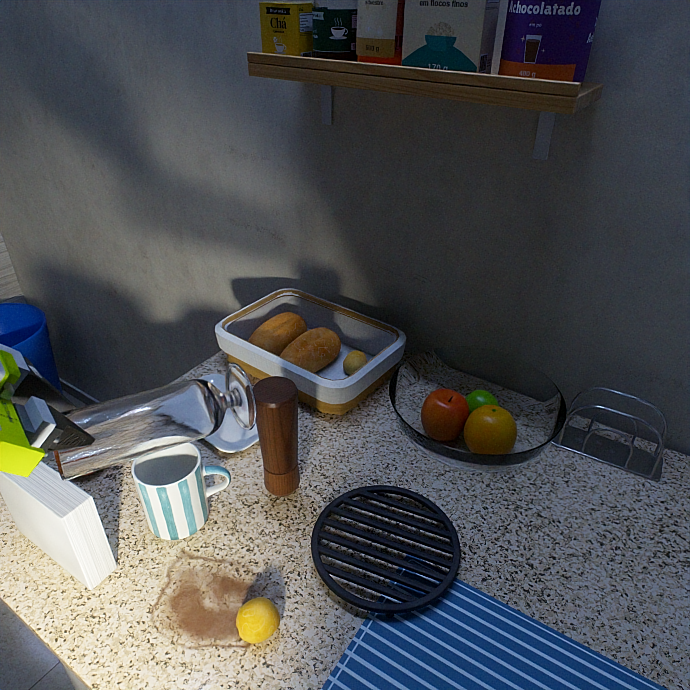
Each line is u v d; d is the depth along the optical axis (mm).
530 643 590
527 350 916
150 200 1315
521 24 619
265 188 1087
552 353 892
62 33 1224
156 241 1376
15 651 1334
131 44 1118
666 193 700
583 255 794
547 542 697
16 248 1851
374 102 872
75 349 1946
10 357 452
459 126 812
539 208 799
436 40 675
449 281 942
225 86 1029
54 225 1633
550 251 818
